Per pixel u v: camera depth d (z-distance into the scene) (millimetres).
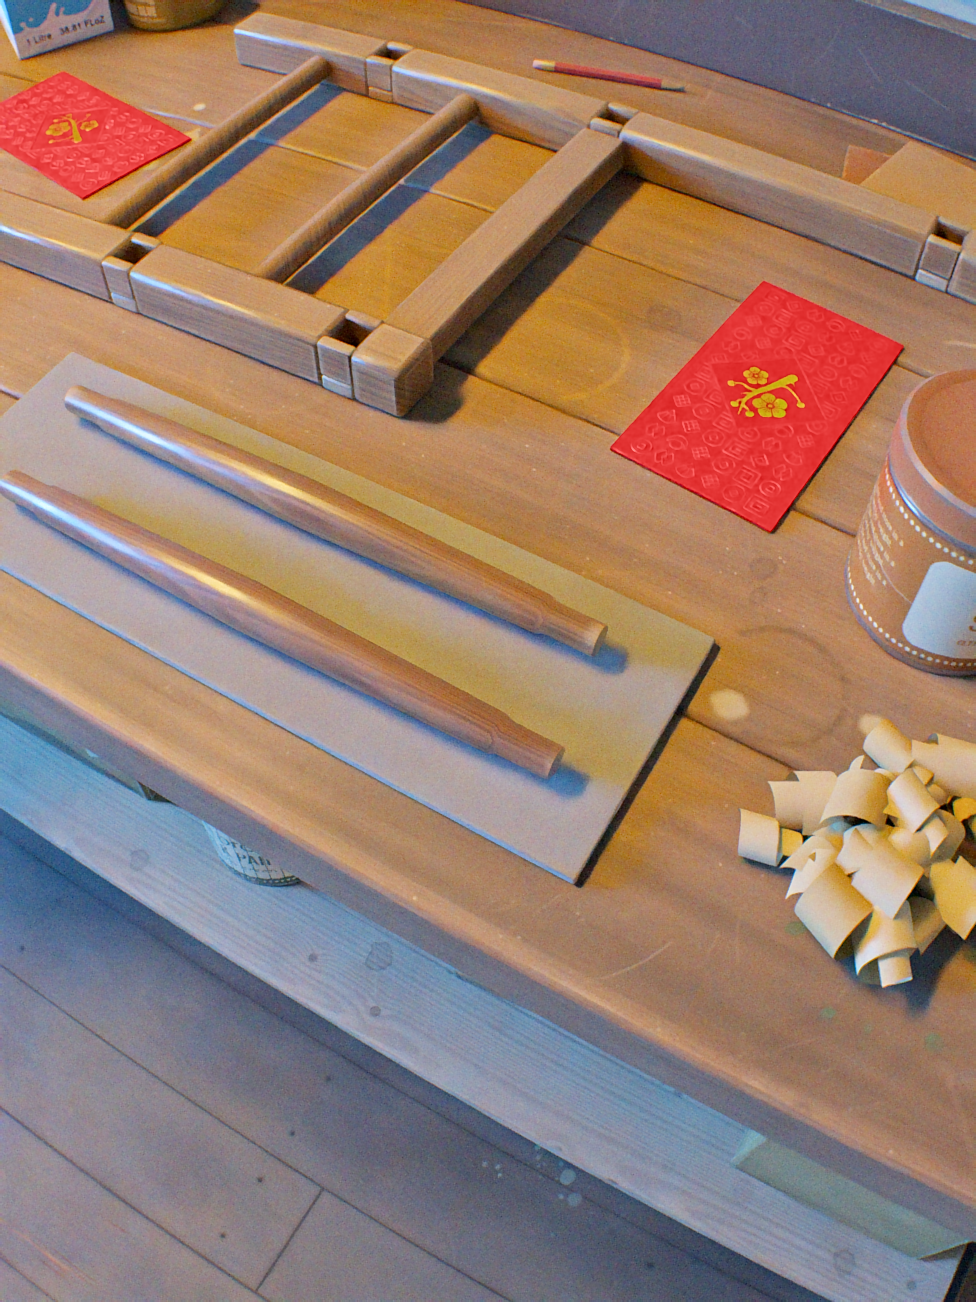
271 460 557
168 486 548
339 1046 1281
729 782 469
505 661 494
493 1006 1106
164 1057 1270
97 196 694
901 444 440
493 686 487
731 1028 413
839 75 729
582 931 434
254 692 485
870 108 736
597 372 598
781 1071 404
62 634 508
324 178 698
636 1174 1018
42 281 647
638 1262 1152
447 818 460
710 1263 1150
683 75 775
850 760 474
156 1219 1170
